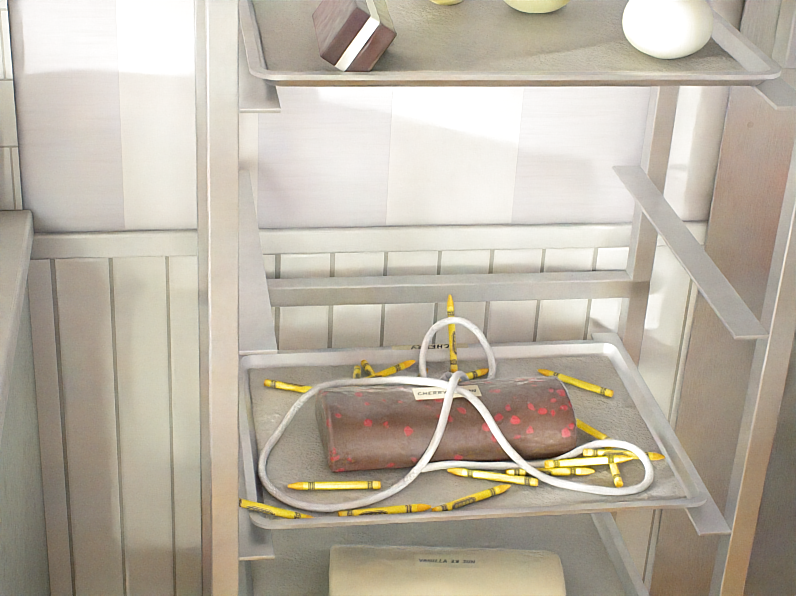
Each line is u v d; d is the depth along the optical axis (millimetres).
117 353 1725
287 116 1626
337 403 1491
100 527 1835
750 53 1302
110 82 1577
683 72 1237
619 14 1425
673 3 1273
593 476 1495
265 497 1432
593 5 1449
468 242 1721
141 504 1828
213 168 1169
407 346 1687
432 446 1469
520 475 1482
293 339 1753
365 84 1203
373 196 1688
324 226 1696
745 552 1444
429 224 1716
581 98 1671
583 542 1758
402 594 1588
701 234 1765
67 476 1794
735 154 1715
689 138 1716
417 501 1440
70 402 1745
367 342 1771
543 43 1330
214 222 1191
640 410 1615
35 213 1634
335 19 1216
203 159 1565
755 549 2003
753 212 1755
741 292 1805
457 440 1484
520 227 1725
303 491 1444
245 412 1544
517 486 1472
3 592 1351
